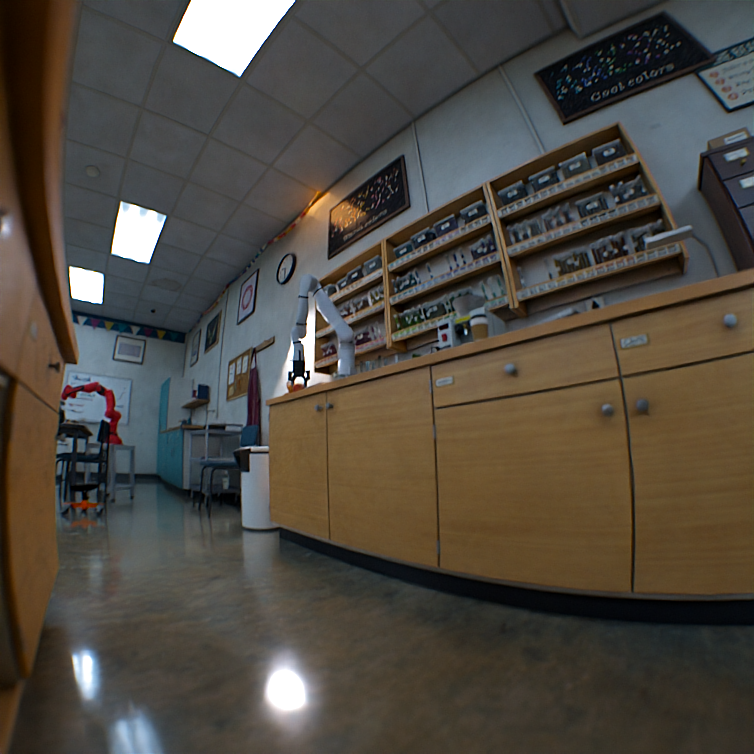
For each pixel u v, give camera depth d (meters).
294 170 2.591
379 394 1.349
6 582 0.298
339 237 2.565
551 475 0.823
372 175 2.398
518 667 0.567
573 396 0.810
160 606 0.844
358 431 1.412
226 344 4.253
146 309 5.009
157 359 5.734
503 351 0.984
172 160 2.233
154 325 5.716
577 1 0.935
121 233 3.028
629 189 0.991
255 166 2.486
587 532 0.722
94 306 4.598
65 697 0.339
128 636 0.628
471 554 0.956
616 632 0.597
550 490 0.818
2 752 0.138
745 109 0.633
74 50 1.050
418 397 1.204
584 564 0.708
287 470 1.794
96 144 1.830
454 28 1.353
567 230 1.157
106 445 2.825
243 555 1.510
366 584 1.182
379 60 1.607
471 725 0.411
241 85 1.690
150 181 2.404
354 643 0.747
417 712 0.466
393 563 1.257
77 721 0.297
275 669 0.609
